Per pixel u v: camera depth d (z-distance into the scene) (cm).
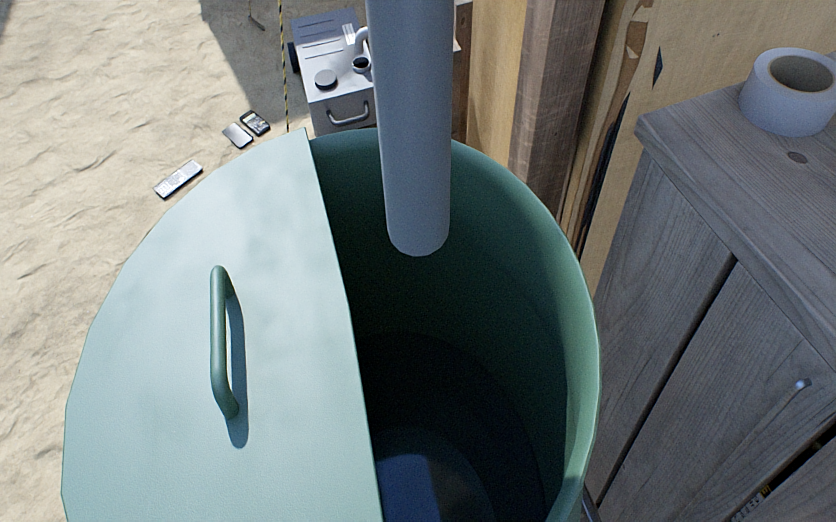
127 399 40.2
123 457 37.7
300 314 44.0
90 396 40.6
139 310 44.9
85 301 181.2
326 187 63.8
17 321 177.4
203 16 292.1
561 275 49.2
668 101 92.1
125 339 43.3
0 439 154.6
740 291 68.1
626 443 105.4
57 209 207.3
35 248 195.9
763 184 70.7
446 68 30.4
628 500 109.3
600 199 104.7
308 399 39.4
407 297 84.6
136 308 45.1
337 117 219.9
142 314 44.7
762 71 76.7
